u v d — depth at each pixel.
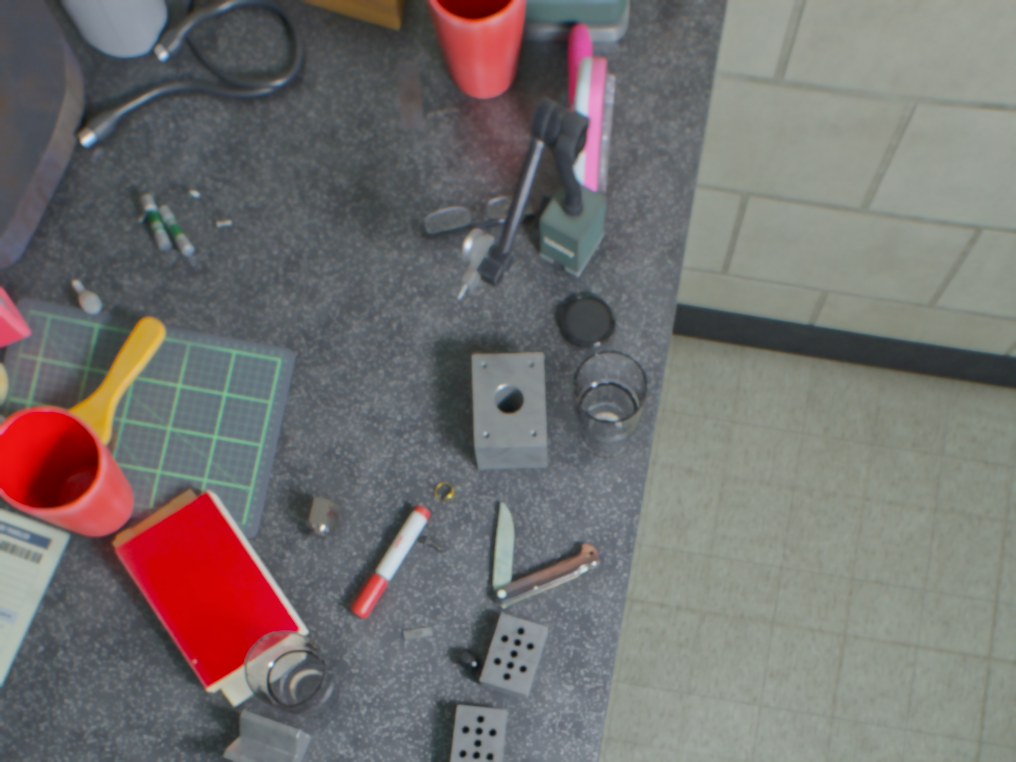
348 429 0.985
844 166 1.489
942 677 1.878
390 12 1.030
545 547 0.970
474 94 1.034
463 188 1.025
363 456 0.981
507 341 1.001
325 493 0.975
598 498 0.978
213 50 1.041
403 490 0.976
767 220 1.623
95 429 0.947
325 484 0.976
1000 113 1.375
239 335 0.998
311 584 0.961
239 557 0.938
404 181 1.025
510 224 0.858
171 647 0.950
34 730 0.936
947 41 1.292
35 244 1.008
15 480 0.899
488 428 0.934
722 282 1.797
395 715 0.943
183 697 0.943
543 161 1.030
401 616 0.957
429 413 0.988
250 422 0.982
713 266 1.757
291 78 1.030
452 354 0.998
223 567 0.937
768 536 1.916
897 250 1.641
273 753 0.909
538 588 0.950
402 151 1.030
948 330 1.824
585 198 0.964
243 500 0.970
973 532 1.922
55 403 0.982
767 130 1.447
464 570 0.965
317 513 0.941
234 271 1.008
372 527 0.970
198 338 0.994
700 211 1.628
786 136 1.452
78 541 0.964
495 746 0.914
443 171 1.027
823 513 1.924
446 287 1.009
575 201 0.943
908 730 1.862
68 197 1.016
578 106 0.921
